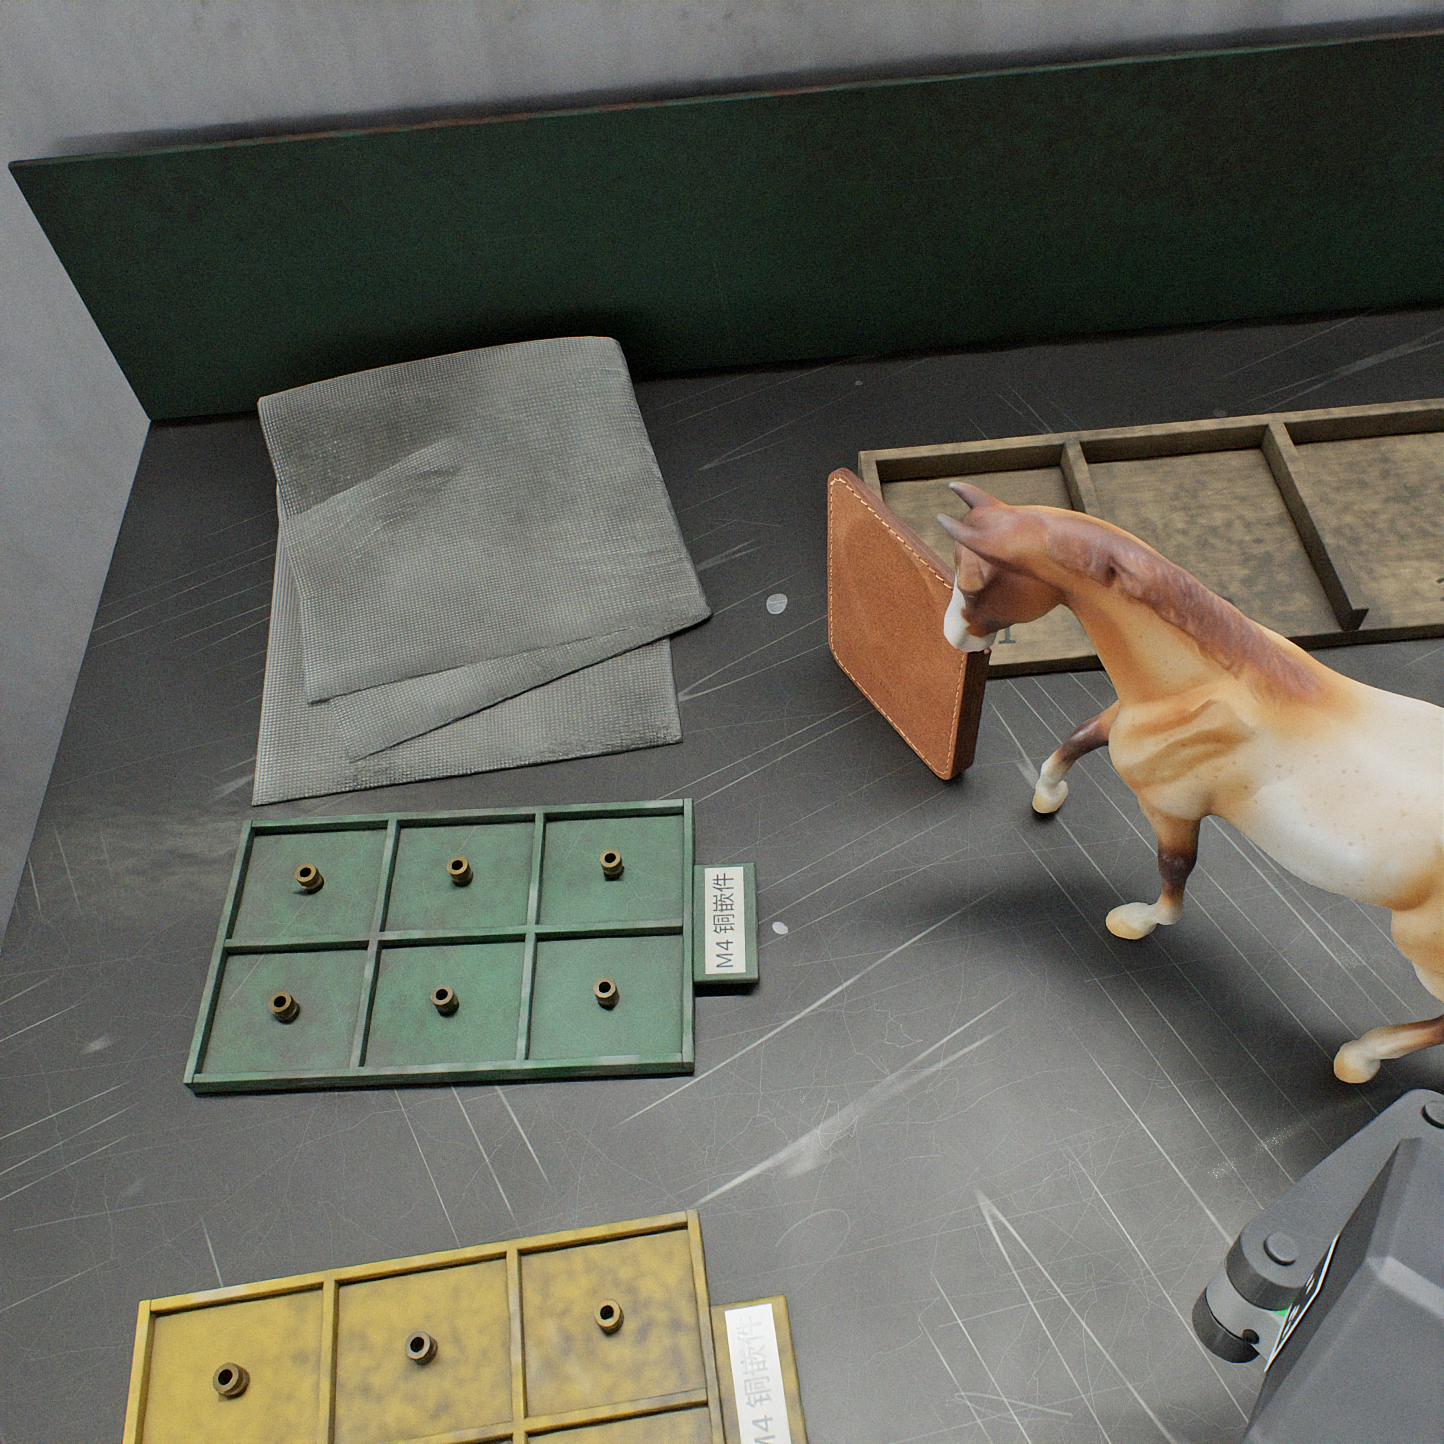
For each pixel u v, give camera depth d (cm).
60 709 76.1
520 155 47.8
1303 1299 14.0
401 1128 37.7
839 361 56.2
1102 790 43.0
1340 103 48.5
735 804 43.5
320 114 48.4
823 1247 35.2
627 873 41.7
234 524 52.5
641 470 50.6
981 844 42.1
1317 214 52.4
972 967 39.6
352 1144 37.5
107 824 44.4
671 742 44.9
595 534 49.9
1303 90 48.0
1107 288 54.6
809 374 55.8
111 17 45.1
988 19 47.4
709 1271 35.0
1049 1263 34.6
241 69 46.9
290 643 48.3
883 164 49.2
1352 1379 12.1
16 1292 35.7
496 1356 33.7
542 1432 32.6
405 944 40.6
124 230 49.1
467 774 44.8
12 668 72.8
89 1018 40.3
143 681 48.0
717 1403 32.3
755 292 53.4
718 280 52.8
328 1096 38.4
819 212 50.6
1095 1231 35.0
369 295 52.2
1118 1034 38.2
